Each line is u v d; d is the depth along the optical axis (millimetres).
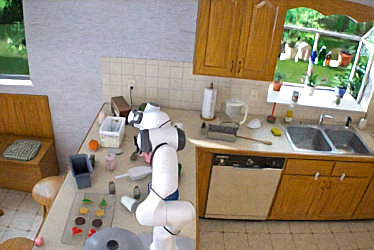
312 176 2583
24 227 2585
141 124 1547
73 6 2440
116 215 1723
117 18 2504
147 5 2452
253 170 2504
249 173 2558
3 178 2859
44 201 2105
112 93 2852
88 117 2993
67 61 2694
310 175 2592
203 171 2575
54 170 3157
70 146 3173
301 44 2987
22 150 2820
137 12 2481
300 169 2542
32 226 2613
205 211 2794
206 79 2781
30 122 3003
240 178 2586
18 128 3041
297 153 2443
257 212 2799
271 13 2175
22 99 2867
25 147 2871
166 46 2634
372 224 2983
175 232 1330
